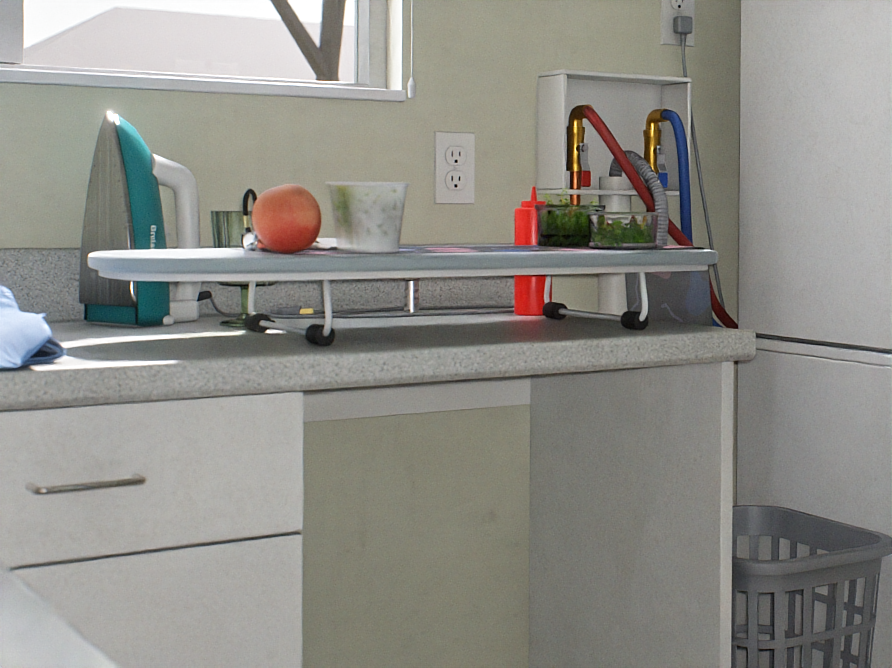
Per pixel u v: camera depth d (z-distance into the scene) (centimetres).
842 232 238.3
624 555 223.6
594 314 210.4
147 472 157.9
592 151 257.7
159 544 158.8
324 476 231.4
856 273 235.7
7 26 209.4
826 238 241.4
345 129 232.3
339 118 231.7
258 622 165.2
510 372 180.3
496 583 249.2
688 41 269.0
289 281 225.3
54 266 206.0
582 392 233.0
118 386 153.7
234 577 163.5
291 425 166.9
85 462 154.3
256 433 164.6
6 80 202.2
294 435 167.2
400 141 237.7
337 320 213.5
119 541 156.4
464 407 239.4
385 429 237.1
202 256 167.8
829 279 240.9
